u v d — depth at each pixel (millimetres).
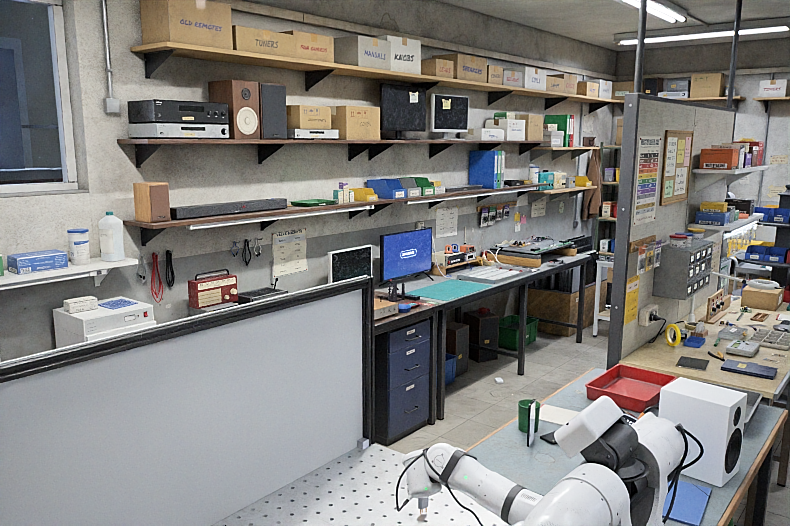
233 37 3226
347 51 3922
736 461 2105
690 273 3266
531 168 5992
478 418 4397
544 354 5719
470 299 4403
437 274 5026
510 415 4447
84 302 2866
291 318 1919
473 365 5434
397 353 3920
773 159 6754
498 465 2171
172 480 1660
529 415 2278
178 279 3457
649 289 3316
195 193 3473
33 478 1384
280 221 3953
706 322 3723
